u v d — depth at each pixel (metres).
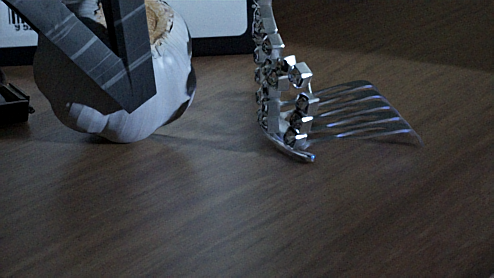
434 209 0.345
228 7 0.512
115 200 0.362
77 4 0.400
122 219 0.347
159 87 0.396
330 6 0.602
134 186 0.372
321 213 0.346
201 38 0.515
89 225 0.344
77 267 0.317
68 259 0.322
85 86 0.391
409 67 0.489
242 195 0.362
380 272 0.307
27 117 0.437
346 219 0.341
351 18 0.575
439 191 0.358
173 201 0.359
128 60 0.381
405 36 0.538
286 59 0.387
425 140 0.403
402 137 0.407
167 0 0.510
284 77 0.392
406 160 0.385
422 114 0.430
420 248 0.320
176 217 0.347
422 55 0.506
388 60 0.501
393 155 0.390
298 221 0.341
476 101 0.442
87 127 0.399
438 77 0.474
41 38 0.406
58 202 0.362
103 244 0.331
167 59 0.396
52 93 0.398
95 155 0.401
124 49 0.379
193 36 0.514
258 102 0.411
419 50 0.514
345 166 0.382
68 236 0.337
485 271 0.305
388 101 0.424
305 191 0.363
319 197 0.358
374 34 0.544
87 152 0.404
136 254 0.323
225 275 0.309
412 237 0.327
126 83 0.385
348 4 0.605
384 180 0.369
